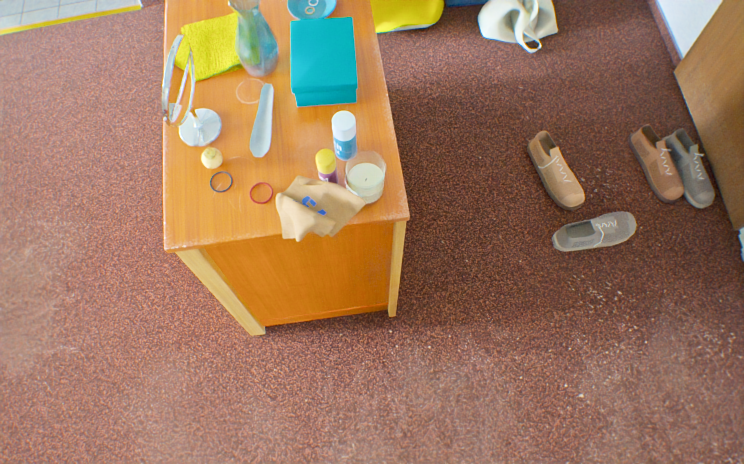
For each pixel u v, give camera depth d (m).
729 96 1.871
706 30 1.933
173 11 1.329
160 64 2.244
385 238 1.311
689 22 2.086
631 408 1.774
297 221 1.090
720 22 1.849
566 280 1.924
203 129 1.201
